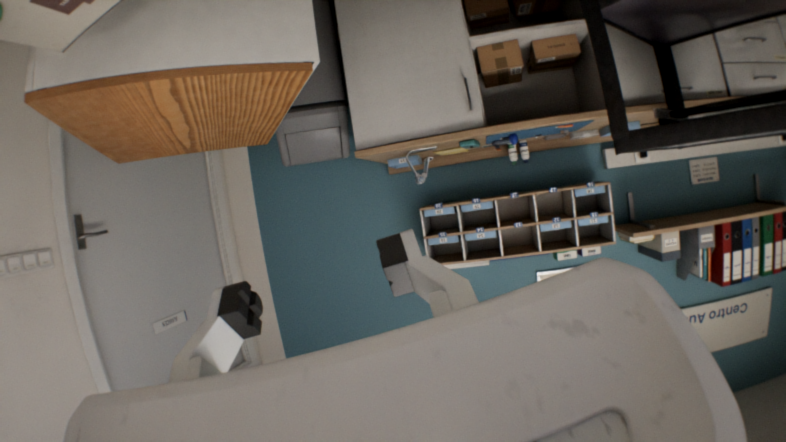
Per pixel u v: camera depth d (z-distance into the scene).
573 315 0.079
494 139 1.463
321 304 2.146
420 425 0.070
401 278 0.125
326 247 2.098
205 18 0.616
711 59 1.016
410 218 1.940
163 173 1.795
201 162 2.103
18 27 0.299
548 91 1.661
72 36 0.388
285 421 0.077
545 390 0.068
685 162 1.496
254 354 2.252
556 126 1.267
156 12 0.570
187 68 0.604
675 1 0.659
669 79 1.016
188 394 0.087
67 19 0.344
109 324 1.339
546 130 1.364
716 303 1.470
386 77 1.401
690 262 1.384
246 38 0.656
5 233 0.895
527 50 1.460
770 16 0.602
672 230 1.303
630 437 0.056
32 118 1.024
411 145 1.378
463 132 1.318
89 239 1.311
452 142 1.403
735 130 0.513
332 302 2.123
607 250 1.661
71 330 1.117
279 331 2.258
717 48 1.009
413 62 1.364
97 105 0.596
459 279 0.106
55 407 0.945
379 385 0.079
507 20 1.613
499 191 1.795
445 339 0.084
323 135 1.642
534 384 0.070
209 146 1.225
